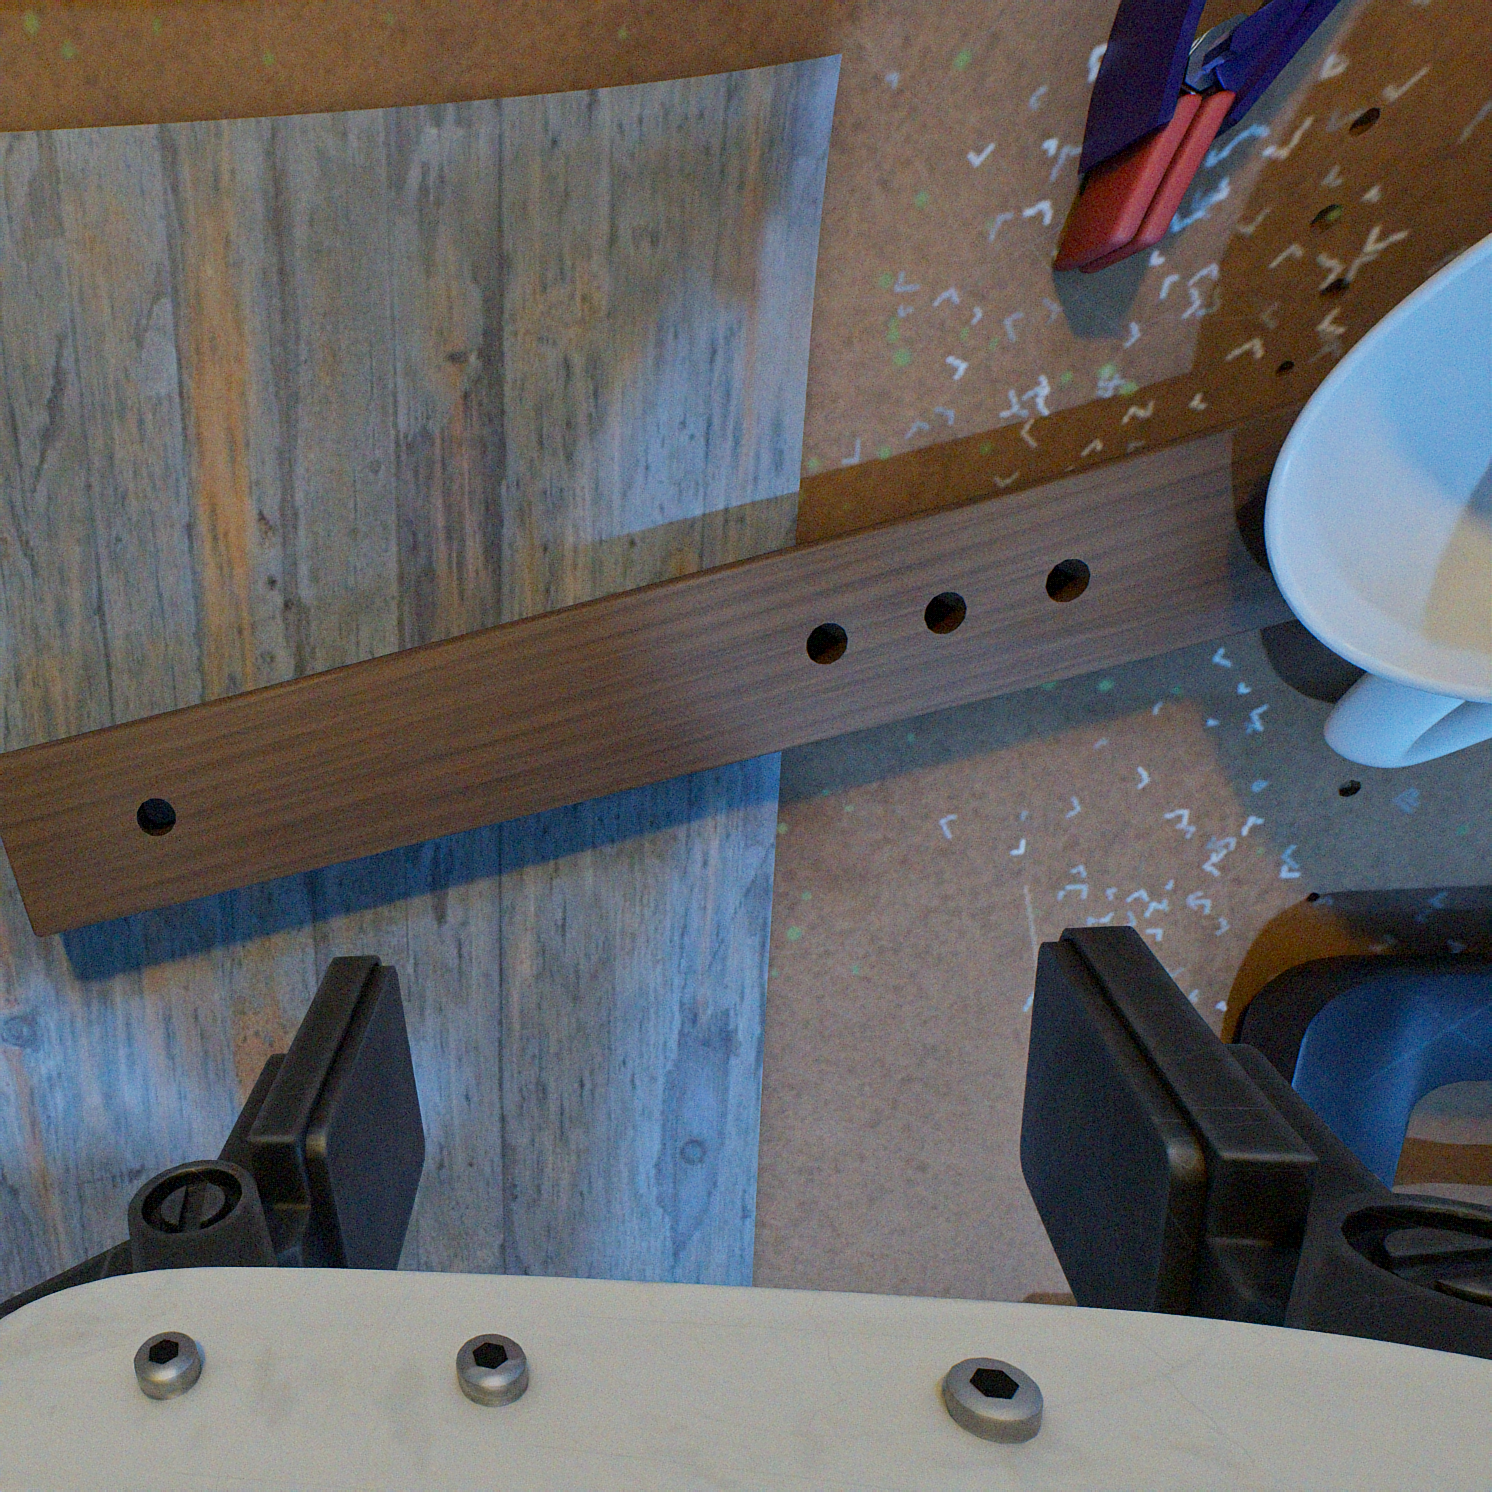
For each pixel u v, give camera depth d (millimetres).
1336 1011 289
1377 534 253
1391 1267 86
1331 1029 291
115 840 275
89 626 284
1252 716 292
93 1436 71
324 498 276
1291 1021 294
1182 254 266
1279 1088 109
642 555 279
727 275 263
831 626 270
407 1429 66
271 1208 118
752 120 255
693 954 306
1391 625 249
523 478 274
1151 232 249
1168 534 263
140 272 263
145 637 284
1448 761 296
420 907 303
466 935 305
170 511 277
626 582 280
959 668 269
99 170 258
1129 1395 61
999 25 255
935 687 270
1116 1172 106
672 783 294
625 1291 73
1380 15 259
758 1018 310
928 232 264
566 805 276
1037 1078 129
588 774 273
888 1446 60
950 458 276
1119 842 301
